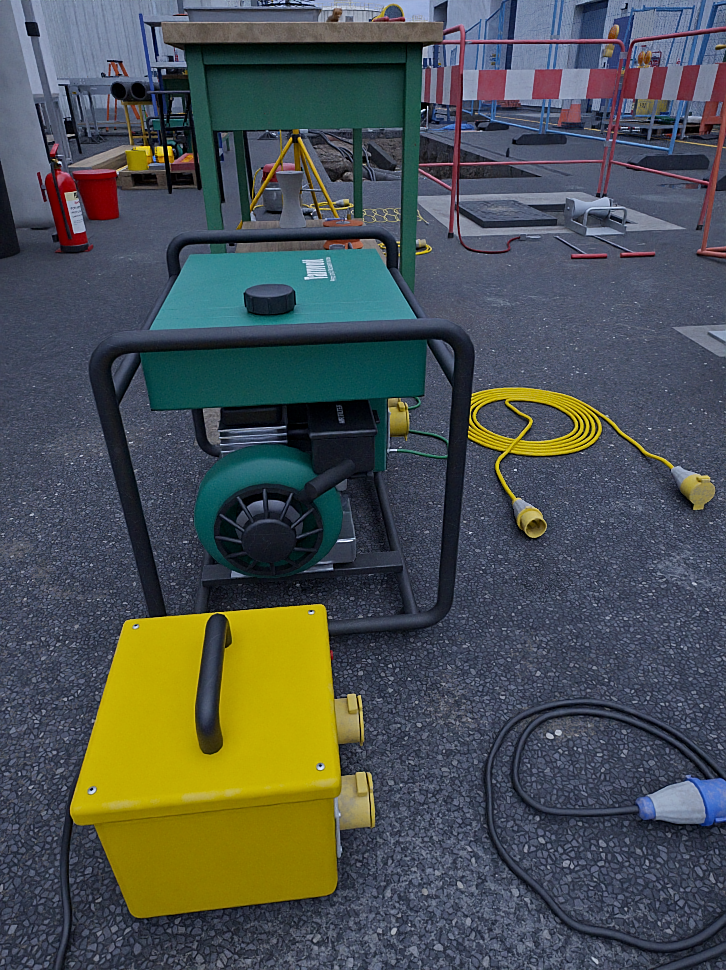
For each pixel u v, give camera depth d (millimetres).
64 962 646
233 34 1460
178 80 7207
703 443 1563
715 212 4332
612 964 641
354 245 2209
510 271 3016
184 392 805
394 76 1600
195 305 924
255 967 641
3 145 3480
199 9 1546
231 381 804
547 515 1308
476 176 8117
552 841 745
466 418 814
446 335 751
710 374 1932
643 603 1085
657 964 640
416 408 1747
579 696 921
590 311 2476
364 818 666
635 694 923
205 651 628
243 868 630
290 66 1565
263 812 584
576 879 709
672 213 4314
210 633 647
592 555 1196
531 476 1439
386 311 891
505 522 1289
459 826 761
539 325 2338
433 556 1198
